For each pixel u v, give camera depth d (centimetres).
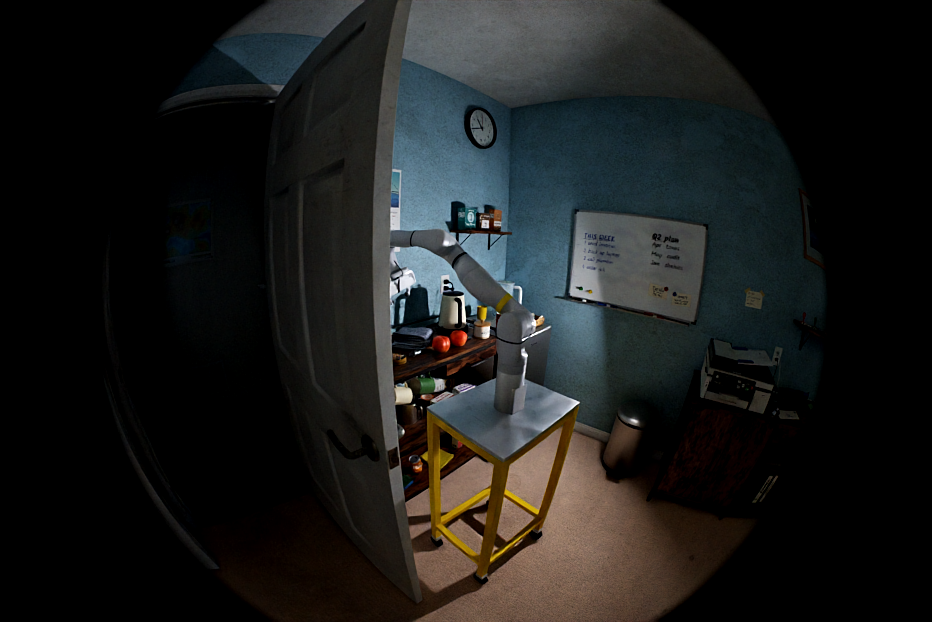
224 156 167.9
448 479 167.0
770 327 108.8
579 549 111.1
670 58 80.7
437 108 155.1
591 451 189.3
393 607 78.9
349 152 48.4
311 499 135.9
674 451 123.3
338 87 50.4
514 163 213.3
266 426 192.2
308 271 69.9
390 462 58.6
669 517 116.3
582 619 66.7
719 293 133.4
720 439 104.2
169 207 139.9
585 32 86.6
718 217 125.5
